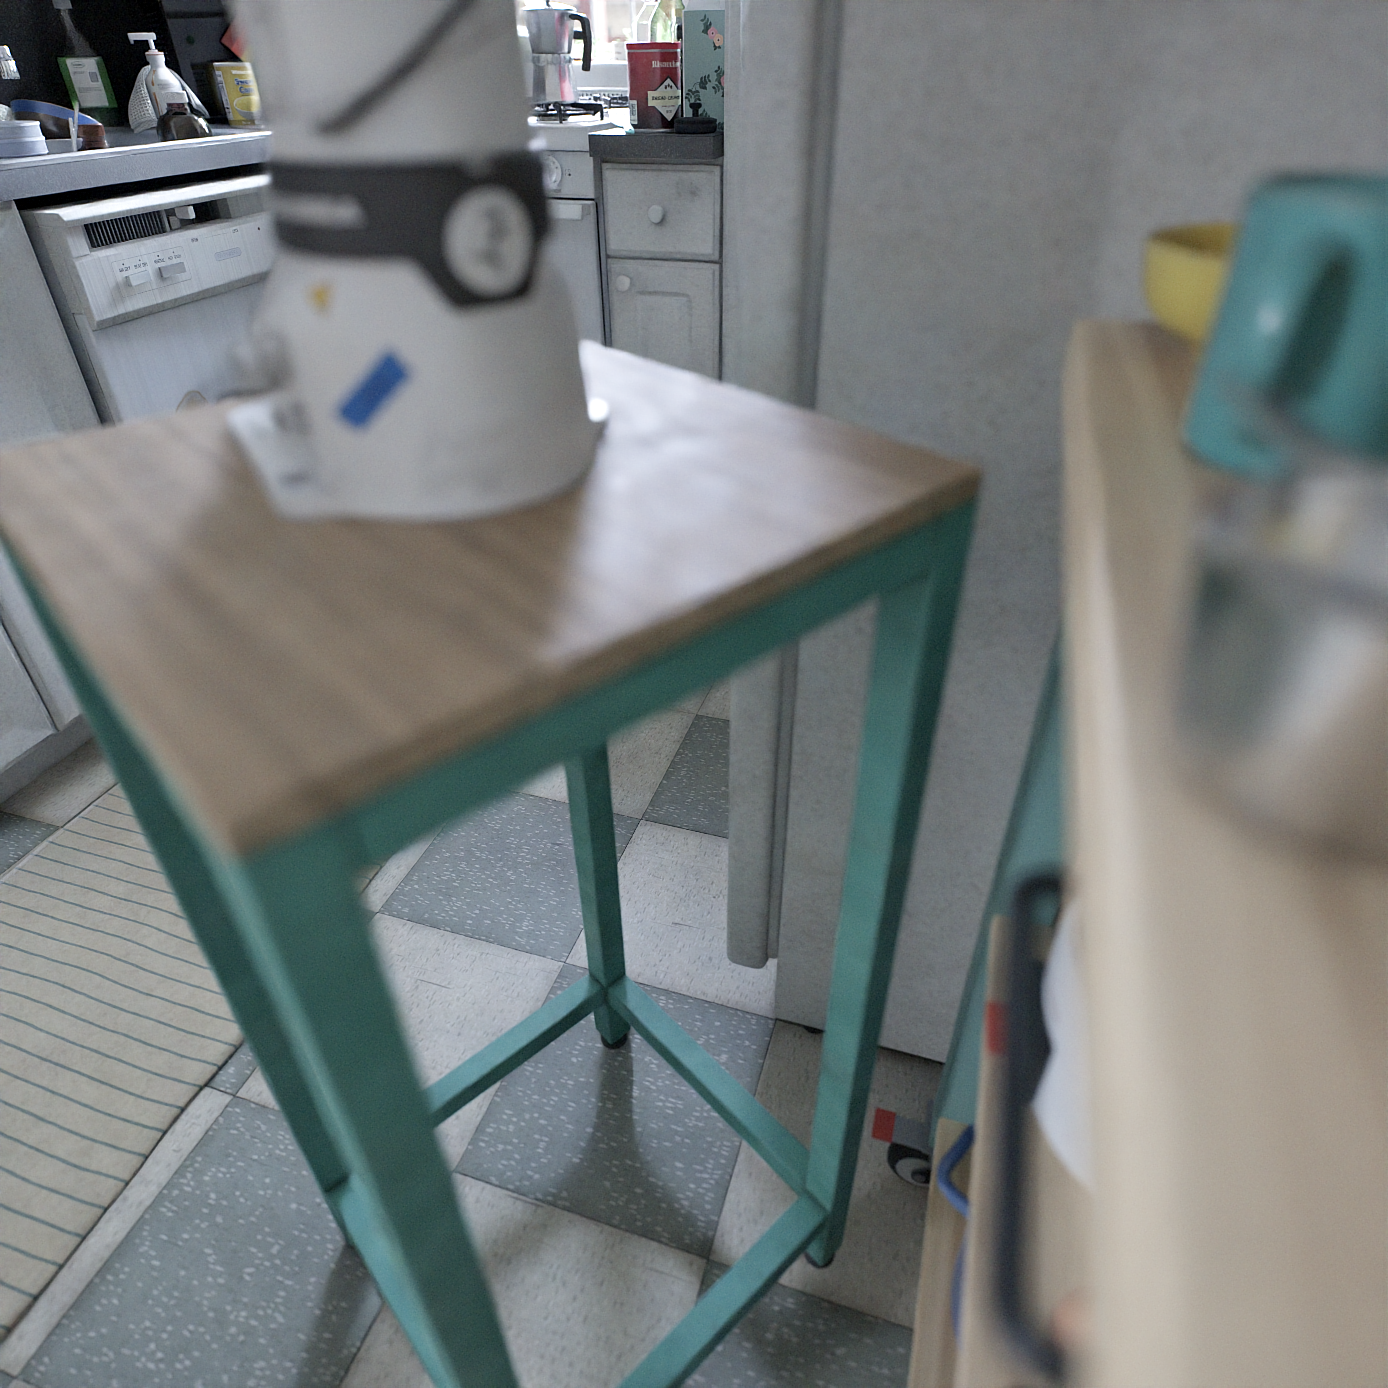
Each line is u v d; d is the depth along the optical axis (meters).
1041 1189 0.556
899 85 0.580
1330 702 0.164
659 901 1.366
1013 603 0.752
